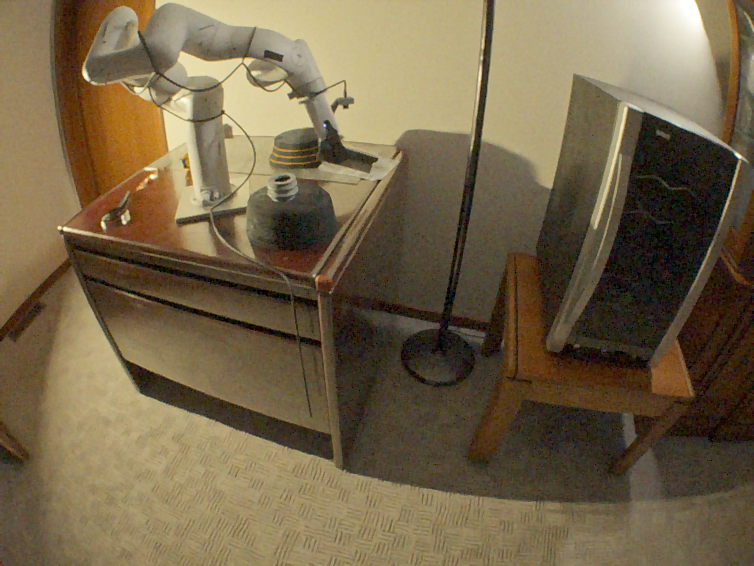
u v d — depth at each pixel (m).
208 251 0.759
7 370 1.272
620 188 0.612
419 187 1.373
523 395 0.946
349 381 1.010
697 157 0.534
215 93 0.745
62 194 1.788
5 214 1.354
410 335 1.657
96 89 1.537
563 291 0.875
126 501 0.967
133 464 1.086
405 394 1.419
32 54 1.129
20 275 1.552
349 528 1.011
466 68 1.071
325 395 0.936
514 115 1.121
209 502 1.031
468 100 1.135
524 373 0.905
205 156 0.822
